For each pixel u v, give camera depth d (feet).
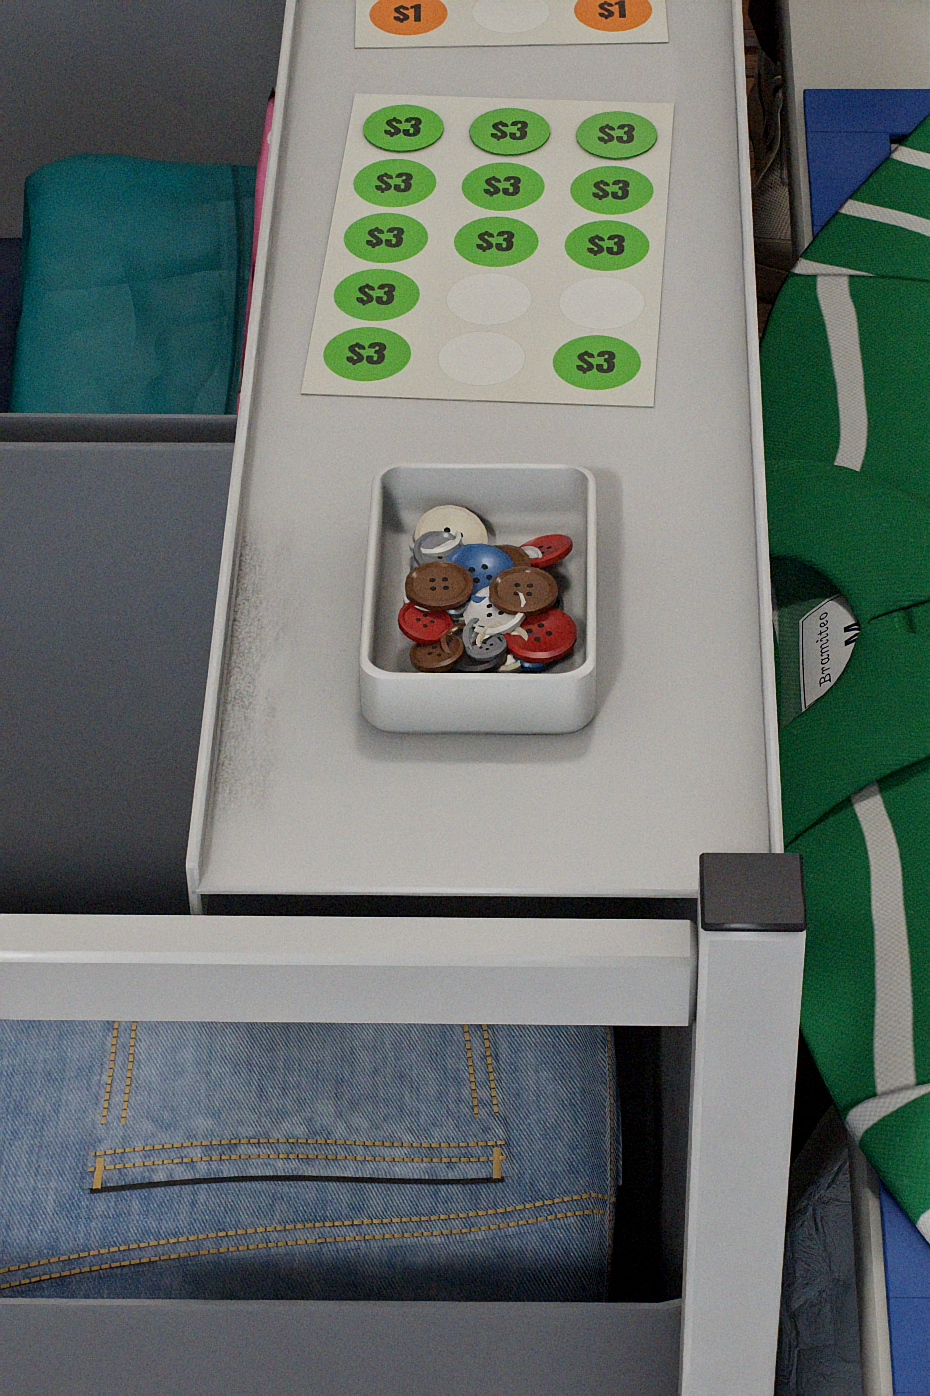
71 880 4.690
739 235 3.532
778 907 2.814
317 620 3.137
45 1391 3.433
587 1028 4.126
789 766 4.098
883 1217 3.655
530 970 2.865
